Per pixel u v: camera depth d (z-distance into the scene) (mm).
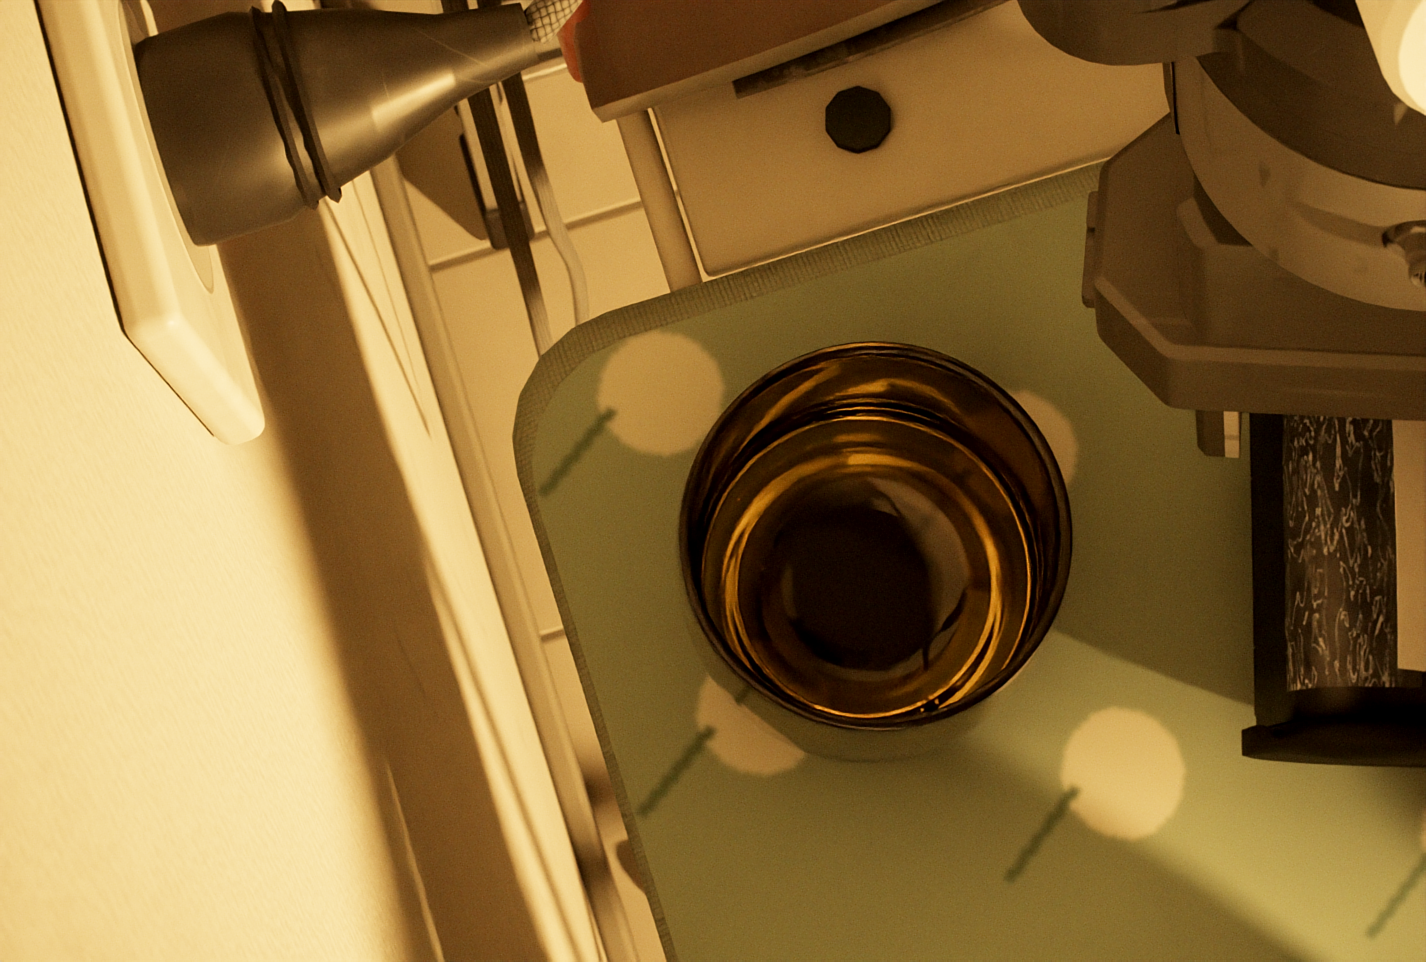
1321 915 669
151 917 331
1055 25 459
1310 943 667
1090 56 462
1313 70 448
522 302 1604
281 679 521
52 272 402
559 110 1623
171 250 463
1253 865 671
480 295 1605
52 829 293
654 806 674
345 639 660
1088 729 677
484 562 1515
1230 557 683
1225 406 584
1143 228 577
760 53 698
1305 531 635
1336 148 463
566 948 1159
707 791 675
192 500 476
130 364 452
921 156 723
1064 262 696
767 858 672
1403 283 494
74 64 457
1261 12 451
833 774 675
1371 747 617
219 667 448
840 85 727
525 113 923
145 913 328
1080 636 681
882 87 726
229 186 486
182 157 483
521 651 1512
